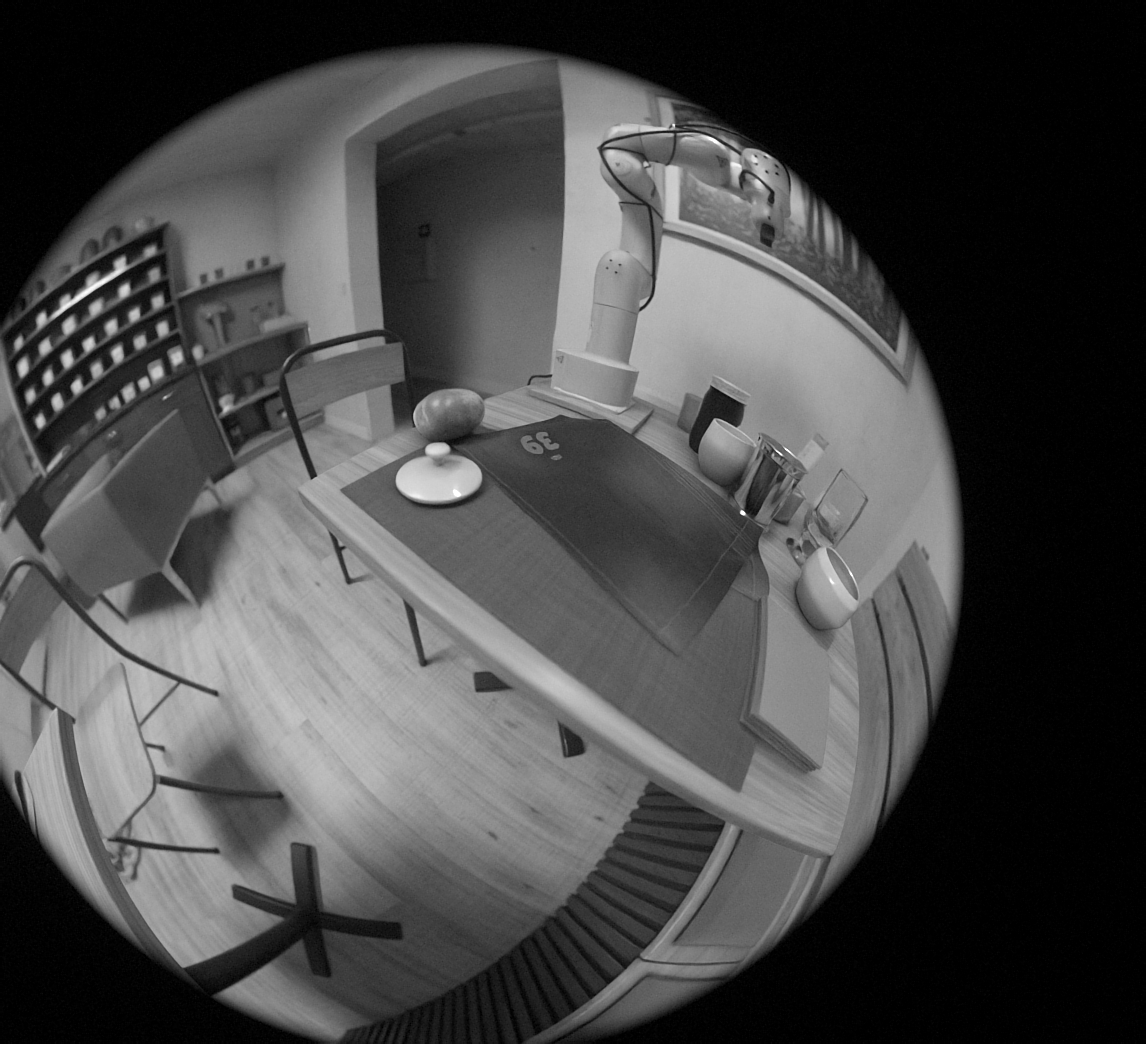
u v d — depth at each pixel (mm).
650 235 218
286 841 456
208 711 690
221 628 921
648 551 206
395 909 352
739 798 75
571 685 147
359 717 758
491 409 404
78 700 465
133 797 165
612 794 570
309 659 874
